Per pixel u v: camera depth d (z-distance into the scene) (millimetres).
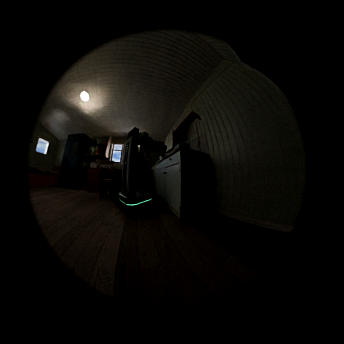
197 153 820
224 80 342
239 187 503
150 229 515
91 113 919
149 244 337
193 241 354
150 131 2265
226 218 532
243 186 462
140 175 2472
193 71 504
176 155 788
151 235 437
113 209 767
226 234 321
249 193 393
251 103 226
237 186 526
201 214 749
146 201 895
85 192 1096
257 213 262
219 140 740
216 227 448
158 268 157
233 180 579
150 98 1125
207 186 861
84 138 1252
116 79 486
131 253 230
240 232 268
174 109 1482
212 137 842
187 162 740
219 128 715
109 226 422
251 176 390
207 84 634
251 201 353
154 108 1419
